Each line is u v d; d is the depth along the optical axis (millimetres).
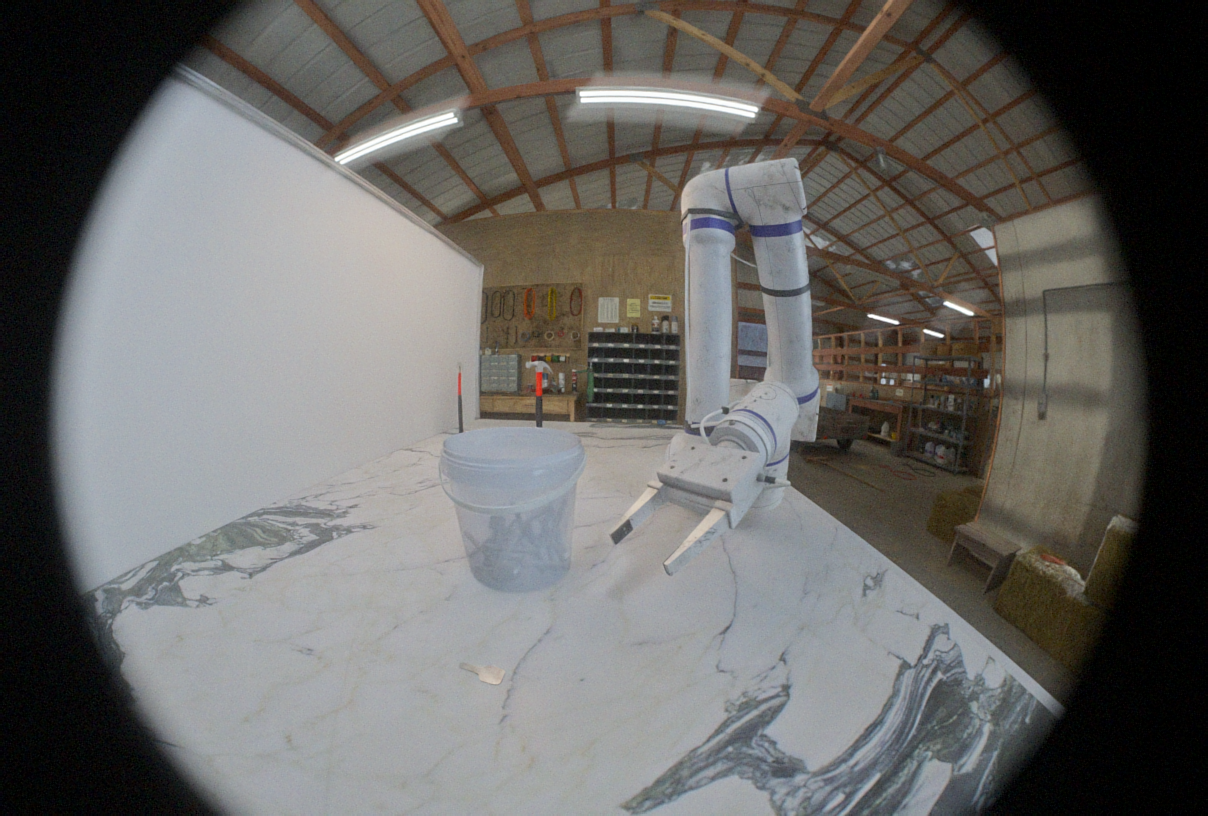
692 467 410
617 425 1720
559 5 1069
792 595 349
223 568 238
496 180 3389
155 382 193
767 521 587
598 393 3475
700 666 257
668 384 3415
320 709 136
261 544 334
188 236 199
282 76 649
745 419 427
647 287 3273
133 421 150
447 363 1429
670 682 240
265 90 648
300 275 527
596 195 4594
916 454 3618
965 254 3095
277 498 500
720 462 394
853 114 2359
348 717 142
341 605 280
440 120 1409
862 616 271
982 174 1537
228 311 341
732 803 104
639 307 3310
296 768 72
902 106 1674
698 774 136
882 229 4394
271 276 437
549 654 279
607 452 1155
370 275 807
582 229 3206
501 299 3355
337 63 848
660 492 421
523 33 1211
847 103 2166
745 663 250
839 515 2209
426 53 1169
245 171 266
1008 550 722
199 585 182
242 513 390
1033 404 734
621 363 3412
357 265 736
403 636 265
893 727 114
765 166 419
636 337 3360
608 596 387
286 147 338
